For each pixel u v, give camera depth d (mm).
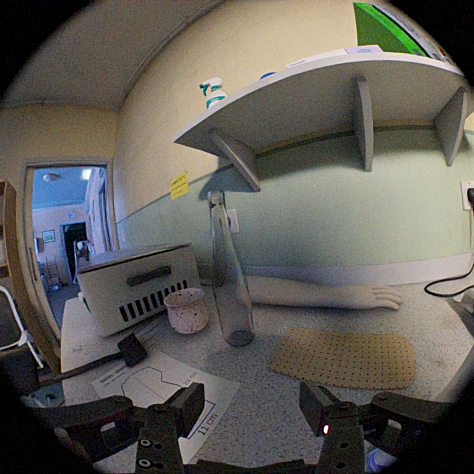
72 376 98
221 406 122
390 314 198
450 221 170
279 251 485
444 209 182
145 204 943
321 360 167
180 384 157
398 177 261
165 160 757
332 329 229
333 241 390
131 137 1046
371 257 333
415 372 64
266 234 501
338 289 300
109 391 109
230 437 77
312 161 387
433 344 76
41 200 2365
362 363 131
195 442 67
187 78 600
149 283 350
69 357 138
